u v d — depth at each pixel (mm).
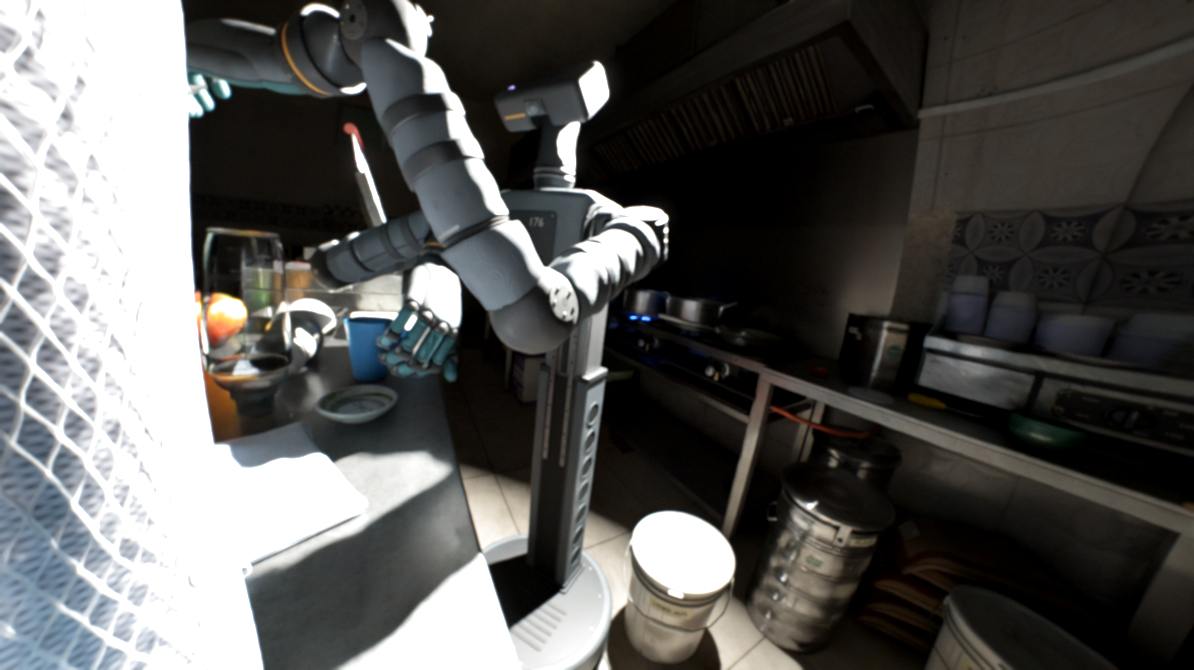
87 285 54
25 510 52
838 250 1422
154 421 64
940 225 1065
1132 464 517
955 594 679
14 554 53
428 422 394
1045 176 814
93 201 53
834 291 1436
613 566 1121
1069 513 773
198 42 200
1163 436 520
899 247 1207
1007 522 870
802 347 1561
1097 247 737
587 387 712
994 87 901
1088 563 750
